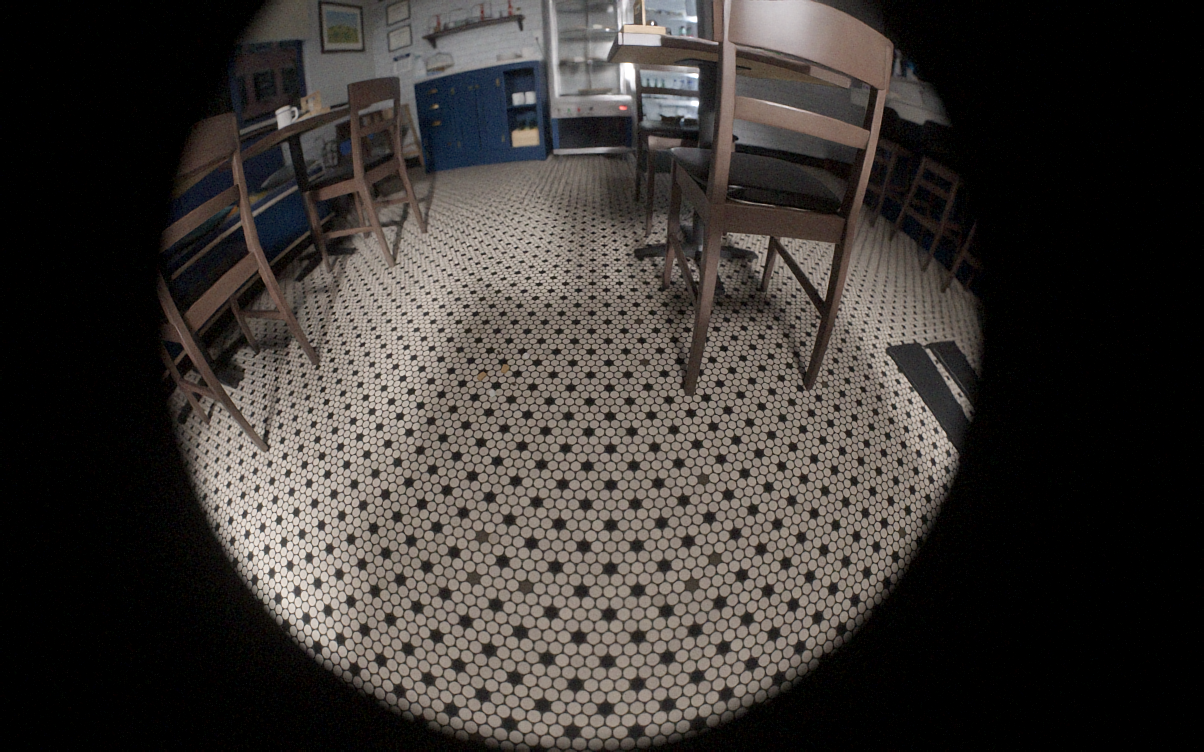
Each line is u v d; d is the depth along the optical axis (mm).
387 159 1385
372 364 900
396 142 1418
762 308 1015
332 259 1574
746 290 1103
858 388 687
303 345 842
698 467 612
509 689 292
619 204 1825
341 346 969
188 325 417
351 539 475
